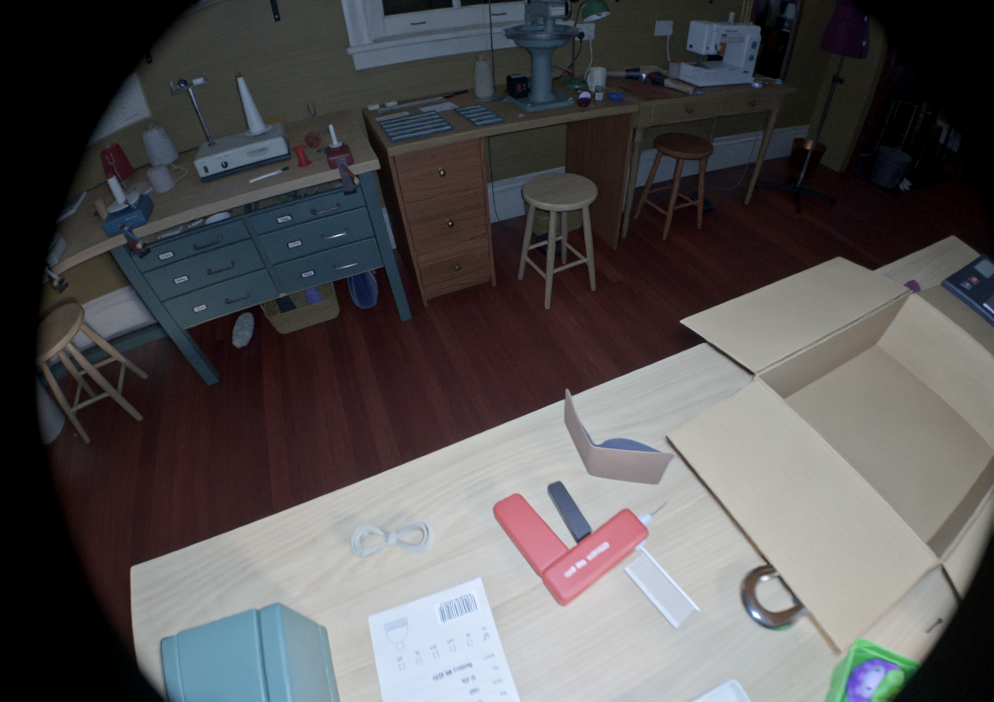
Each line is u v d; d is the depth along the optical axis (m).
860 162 3.031
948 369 0.479
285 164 1.405
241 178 1.349
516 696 0.316
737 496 0.344
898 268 0.699
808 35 2.578
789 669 0.318
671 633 0.345
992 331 0.472
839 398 0.505
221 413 1.627
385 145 1.501
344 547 0.400
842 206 2.718
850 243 2.397
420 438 1.541
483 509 0.425
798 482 0.341
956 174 3.344
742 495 0.344
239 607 0.358
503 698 0.316
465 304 2.049
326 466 1.468
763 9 2.304
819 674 0.312
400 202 1.651
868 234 2.475
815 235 2.450
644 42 2.203
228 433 1.562
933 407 0.489
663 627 0.349
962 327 0.456
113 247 1.158
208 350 1.874
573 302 2.044
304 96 1.722
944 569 0.356
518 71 2.050
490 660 0.335
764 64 2.596
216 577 0.376
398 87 1.870
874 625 0.333
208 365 1.683
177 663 0.245
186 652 0.249
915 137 2.957
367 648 0.340
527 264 2.263
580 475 0.449
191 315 1.506
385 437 1.547
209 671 0.243
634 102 1.799
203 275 1.436
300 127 1.681
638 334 1.887
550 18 1.544
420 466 0.459
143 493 1.381
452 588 0.374
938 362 0.490
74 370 1.520
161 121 1.509
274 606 0.277
